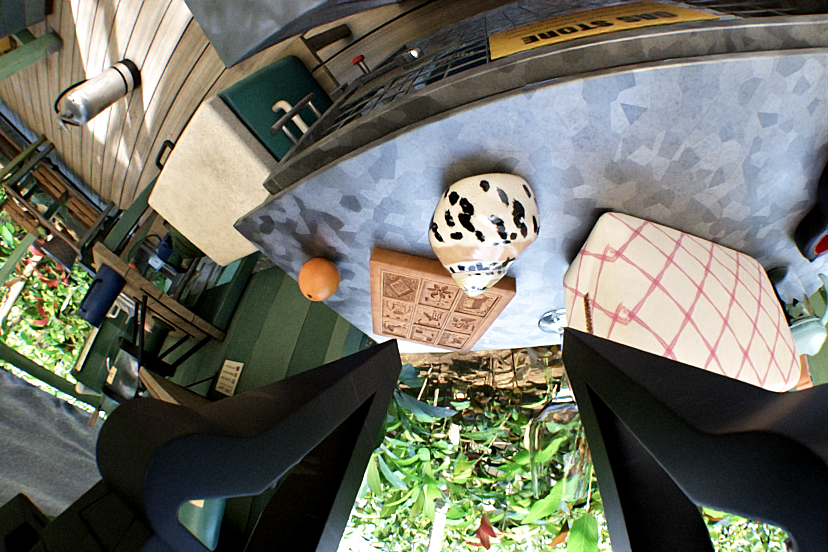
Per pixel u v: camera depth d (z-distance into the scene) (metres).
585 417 0.058
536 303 0.339
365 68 0.440
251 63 0.839
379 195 0.242
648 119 0.134
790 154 0.096
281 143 0.527
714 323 0.134
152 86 0.865
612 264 0.173
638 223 0.191
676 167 0.153
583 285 0.212
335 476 0.053
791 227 0.138
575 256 0.259
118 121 1.019
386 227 0.275
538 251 0.264
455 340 0.431
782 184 0.116
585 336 0.065
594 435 0.052
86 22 0.475
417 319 0.388
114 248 0.586
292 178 0.299
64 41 0.500
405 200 0.243
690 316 0.138
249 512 0.437
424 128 0.184
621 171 0.173
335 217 0.274
